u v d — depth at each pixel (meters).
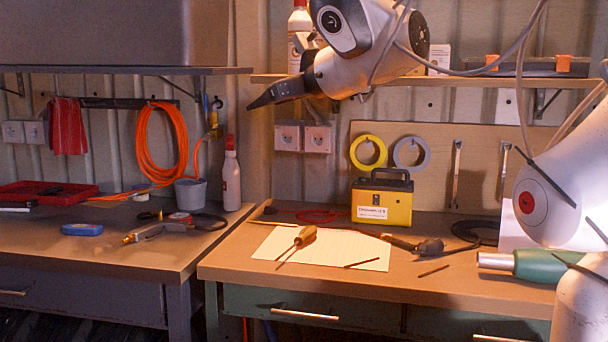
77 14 1.222
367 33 0.620
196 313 1.589
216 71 1.183
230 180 1.449
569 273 0.532
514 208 0.479
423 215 1.387
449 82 1.116
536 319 0.910
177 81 1.536
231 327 1.706
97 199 1.411
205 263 1.042
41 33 1.261
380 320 0.986
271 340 1.285
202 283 1.224
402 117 1.396
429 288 0.932
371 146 1.417
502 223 1.065
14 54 1.298
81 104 1.629
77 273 1.115
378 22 0.613
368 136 1.376
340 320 1.007
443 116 1.377
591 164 0.420
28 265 1.144
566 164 0.431
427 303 0.931
